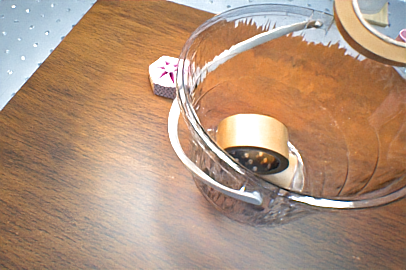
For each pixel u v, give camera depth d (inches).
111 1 36.56
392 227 21.41
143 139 25.62
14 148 25.21
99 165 24.28
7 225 21.66
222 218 21.84
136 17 34.80
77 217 21.95
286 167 17.92
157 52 31.54
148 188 23.16
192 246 20.78
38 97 28.26
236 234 21.21
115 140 25.58
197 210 22.18
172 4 36.14
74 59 31.04
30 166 24.27
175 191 23.01
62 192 23.03
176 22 34.25
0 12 35.54
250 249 20.65
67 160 24.55
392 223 21.57
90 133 25.99
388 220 21.69
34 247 20.81
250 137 17.08
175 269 19.98
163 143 25.38
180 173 23.84
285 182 19.32
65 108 27.52
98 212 22.15
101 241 21.01
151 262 20.23
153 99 28.03
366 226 21.46
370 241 20.89
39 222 21.77
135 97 28.18
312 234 21.18
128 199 22.68
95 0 36.73
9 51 32.11
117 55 31.33
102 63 30.69
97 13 35.27
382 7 34.80
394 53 8.23
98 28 33.76
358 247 20.68
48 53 31.60
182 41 32.46
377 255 20.39
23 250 20.71
